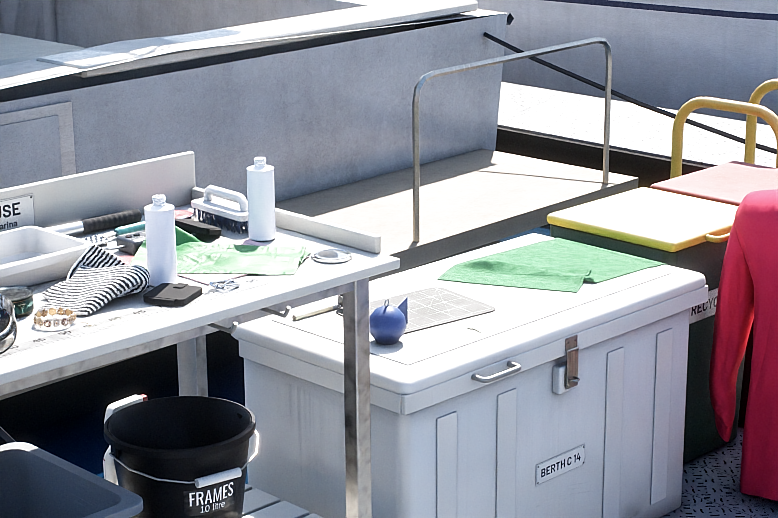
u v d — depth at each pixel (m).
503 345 3.570
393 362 3.465
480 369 3.518
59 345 2.728
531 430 3.717
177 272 3.092
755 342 4.149
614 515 4.000
